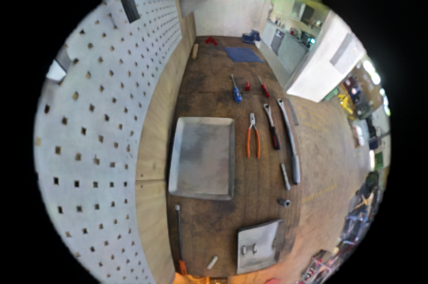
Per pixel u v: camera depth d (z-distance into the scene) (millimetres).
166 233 322
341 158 1226
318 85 1185
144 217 220
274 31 1614
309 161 1269
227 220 356
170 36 276
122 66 125
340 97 1618
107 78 100
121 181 153
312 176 1195
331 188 1080
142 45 156
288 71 1851
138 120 216
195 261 287
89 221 51
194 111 494
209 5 431
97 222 66
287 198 368
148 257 157
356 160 1140
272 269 719
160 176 359
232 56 640
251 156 429
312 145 1343
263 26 602
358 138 1114
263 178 401
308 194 1118
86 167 77
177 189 390
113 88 122
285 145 439
